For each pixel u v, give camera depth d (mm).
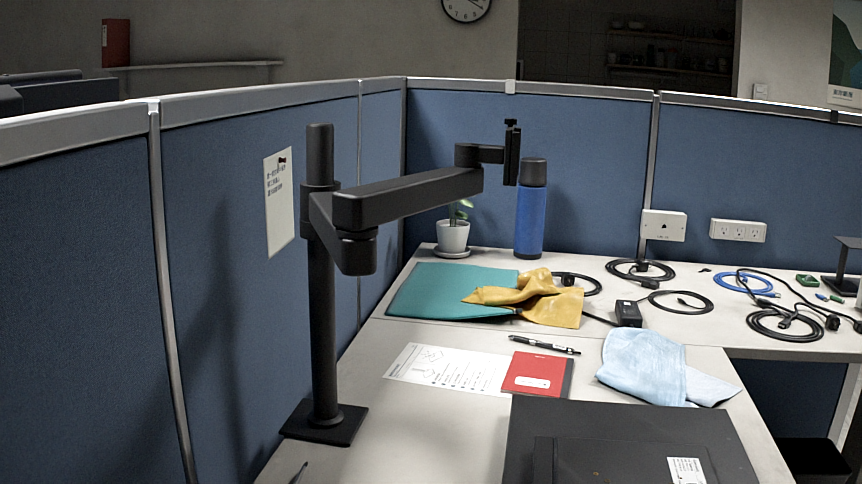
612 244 1745
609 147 1679
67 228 478
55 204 460
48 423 455
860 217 1584
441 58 3352
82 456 500
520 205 1650
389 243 1695
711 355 1116
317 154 764
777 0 2931
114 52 3504
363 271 577
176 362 666
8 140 396
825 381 1722
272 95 871
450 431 875
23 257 426
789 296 1427
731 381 1013
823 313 1273
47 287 456
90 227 509
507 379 1016
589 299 1399
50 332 461
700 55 5357
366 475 768
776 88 3054
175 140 638
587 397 972
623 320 1225
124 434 569
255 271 870
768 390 1765
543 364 1071
